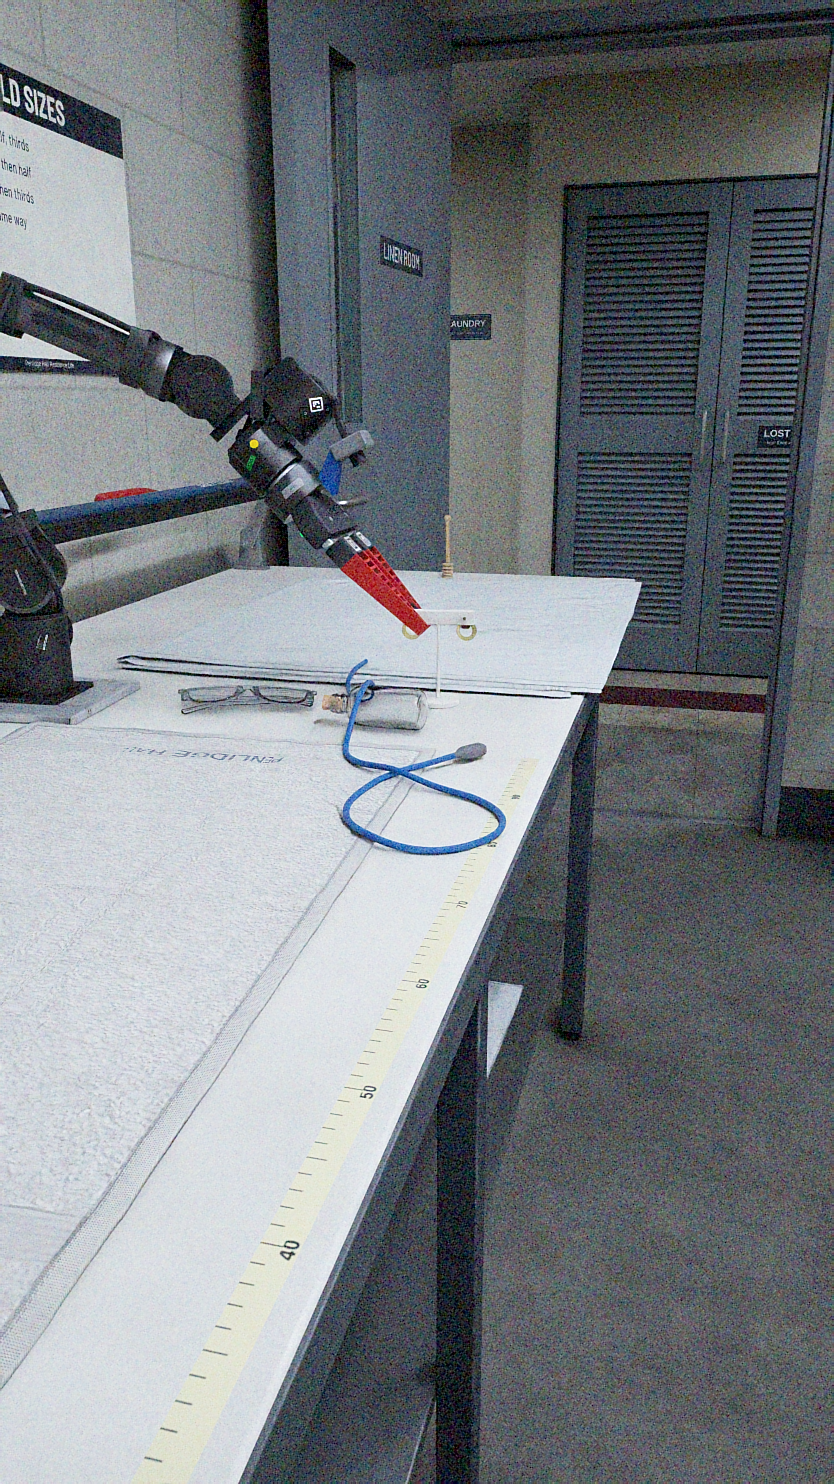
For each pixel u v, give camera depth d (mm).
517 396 5519
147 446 1779
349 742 977
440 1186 1036
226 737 1009
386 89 2366
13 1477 320
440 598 1693
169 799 851
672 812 3326
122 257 1652
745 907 2703
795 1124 1894
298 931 639
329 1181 440
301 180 2021
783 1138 1858
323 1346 385
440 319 2858
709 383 4612
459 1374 1099
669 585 4919
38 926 646
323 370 2193
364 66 2243
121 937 633
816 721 3026
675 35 2665
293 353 2096
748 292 4488
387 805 838
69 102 1492
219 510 2060
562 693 1160
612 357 4697
